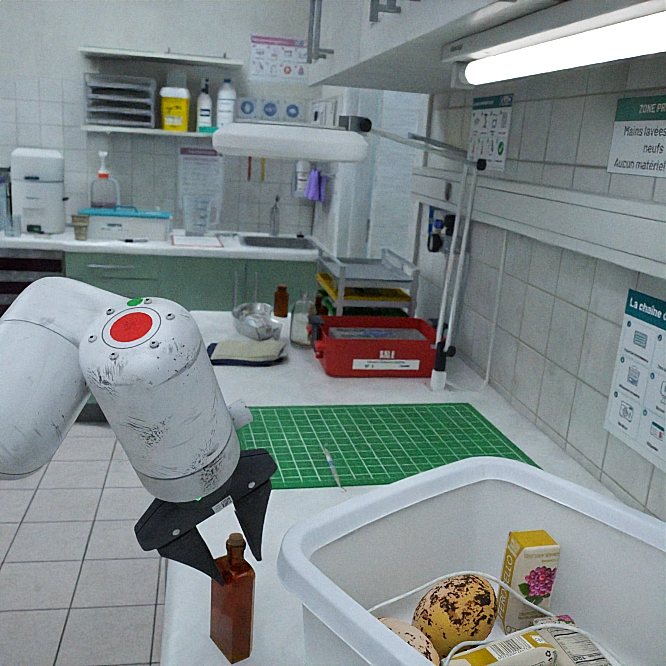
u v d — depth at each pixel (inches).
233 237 136.69
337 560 24.09
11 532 94.10
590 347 42.30
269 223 146.96
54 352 16.84
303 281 128.37
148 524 20.52
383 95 112.39
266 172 144.02
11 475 16.29
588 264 42.70
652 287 36.59
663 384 35.44
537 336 48.99
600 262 41.40
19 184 121.96
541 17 26.46
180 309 17.03
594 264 42.05
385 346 55.56
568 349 44.85
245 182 143.81
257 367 56.93
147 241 124.42
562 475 41.37
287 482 37.96
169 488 18.62
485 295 58.06
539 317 48.76
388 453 42.45
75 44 131.70
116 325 16.63
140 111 129.12
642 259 34.26
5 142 133.89
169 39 134.32
